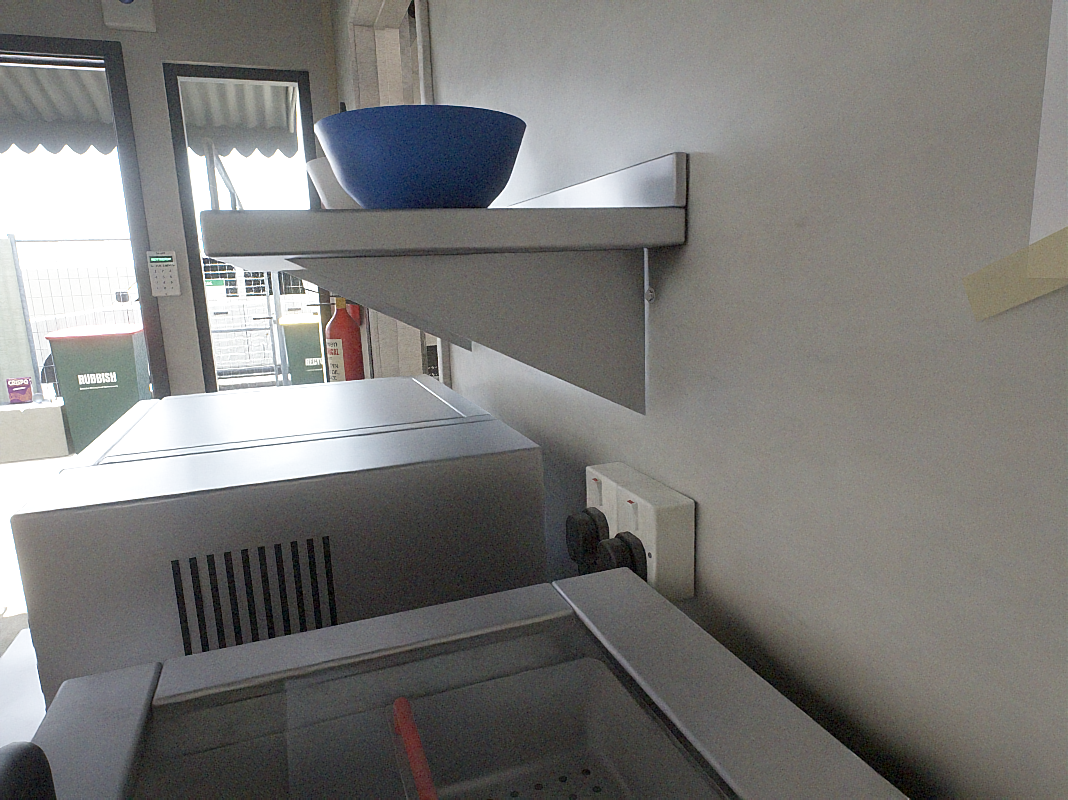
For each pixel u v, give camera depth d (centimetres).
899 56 29.8
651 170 47.7
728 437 44.4
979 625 29.0
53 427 563.2
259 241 37.1
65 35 212.2
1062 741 26.2
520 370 82.8
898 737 33.7
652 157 49.7
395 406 81.0
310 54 236.6
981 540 28.5
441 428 68.5
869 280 32.5
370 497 55.3
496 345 48.8
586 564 55.8
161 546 50.5
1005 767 28.5
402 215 39.5
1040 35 24.4
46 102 292.7
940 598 30.6
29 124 302.2
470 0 86.5
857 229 32.9
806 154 35.5
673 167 45.1
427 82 108.9
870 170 31.8
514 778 42.9
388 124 40.8
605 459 62.5
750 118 39.3
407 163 41.9
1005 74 25.7
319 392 93.1
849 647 36.2
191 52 224.4
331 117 42.0
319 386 98.3
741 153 40.3
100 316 717.2
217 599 52.4
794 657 40.5
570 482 71.2
